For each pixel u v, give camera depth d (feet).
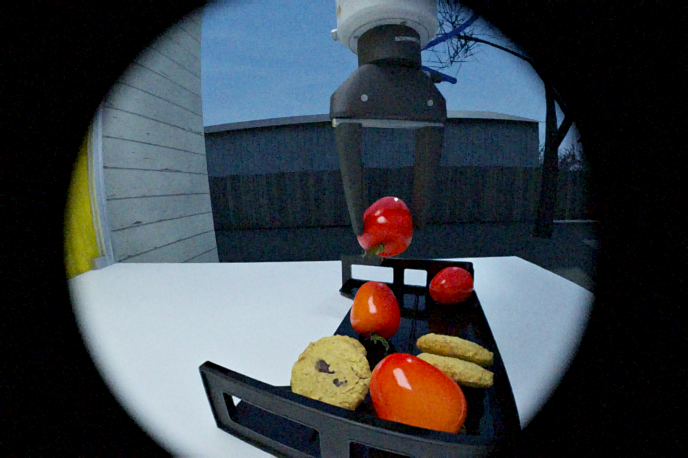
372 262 1.446
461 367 0.559
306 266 2.030
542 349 0.814
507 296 1.292
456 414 0.427
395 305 0.890
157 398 0.675
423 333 0.964
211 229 5.681
